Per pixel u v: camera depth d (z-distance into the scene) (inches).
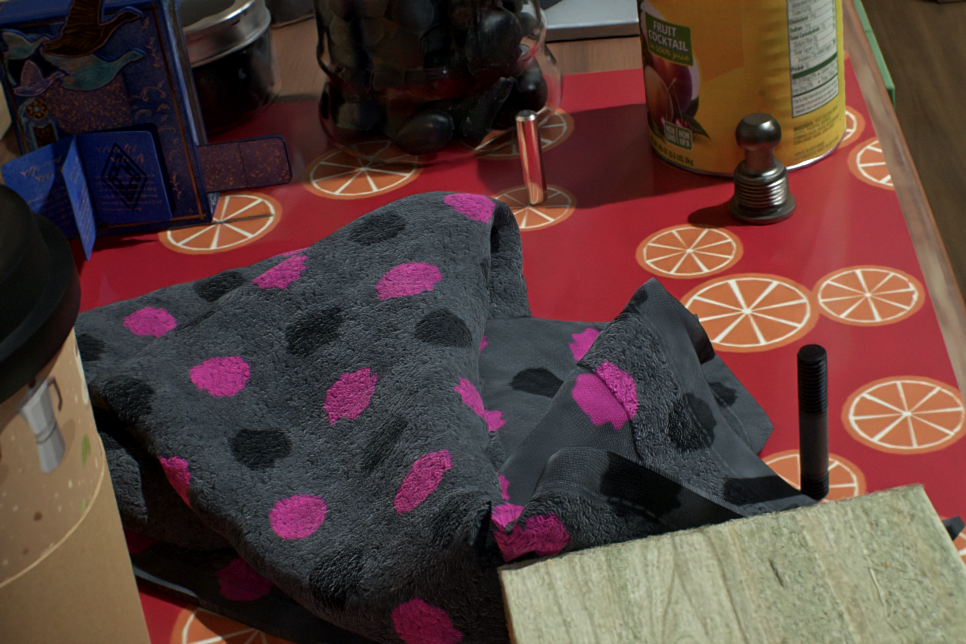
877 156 24.19
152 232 24.99
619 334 17.60
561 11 29.49
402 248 19.73
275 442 18.19
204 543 18.06
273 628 17.10
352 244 19.94
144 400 18.32
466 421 17.10
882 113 25.44
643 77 27.39
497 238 21.13
